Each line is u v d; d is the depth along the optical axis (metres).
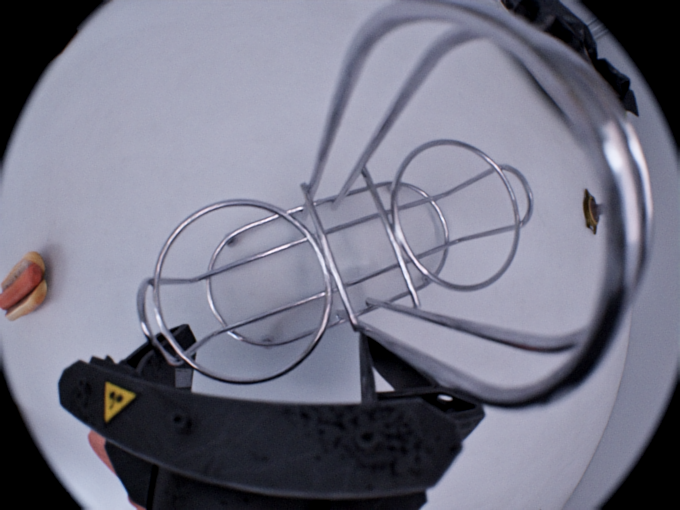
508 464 0.205
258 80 0.175
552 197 0.230
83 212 0.141
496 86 0.226
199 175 0.164
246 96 0.173
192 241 0.162
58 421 0.110
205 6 0.166
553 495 0.238
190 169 0.163
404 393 0.085
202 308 0.161
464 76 0.217
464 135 0.208
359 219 0.163
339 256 0.180
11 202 0.102
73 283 0.137
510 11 0.193
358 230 0.184
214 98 0.168
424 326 0.189
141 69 0.153
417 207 0.193
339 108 0.052
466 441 0.193
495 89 0.225
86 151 0.141
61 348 0.127
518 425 0.207
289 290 0.173
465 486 0.192
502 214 0.211
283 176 0.176
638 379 0.227
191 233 0.162
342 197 0.141
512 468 0.206
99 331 0.141
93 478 0.110
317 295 0.159
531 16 0.148
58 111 0.124
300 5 0.187
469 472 0.194
